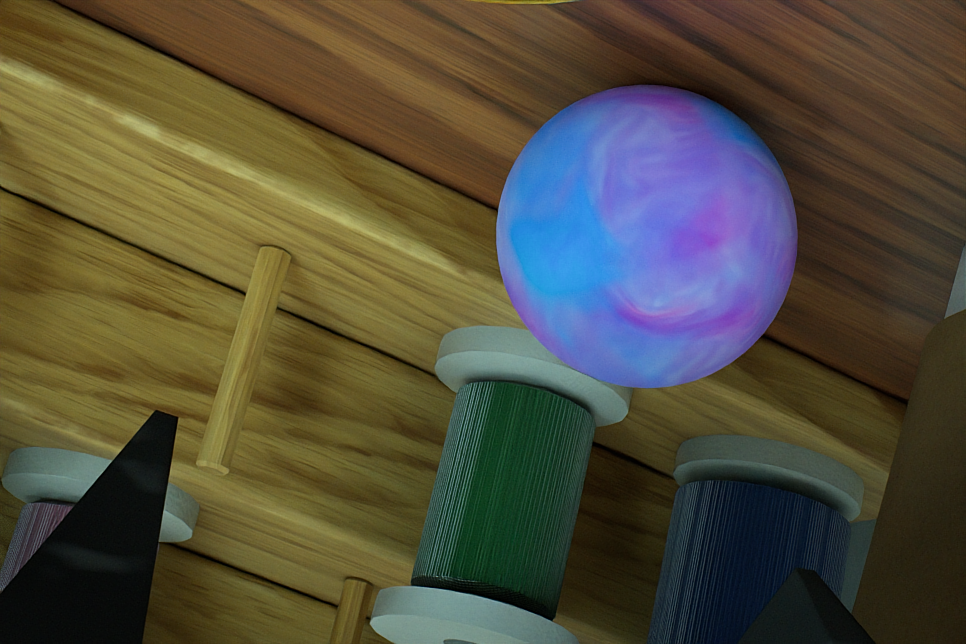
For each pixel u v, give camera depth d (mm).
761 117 271
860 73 256
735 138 256
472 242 311
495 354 322
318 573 356
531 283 254
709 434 344
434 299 320
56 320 318
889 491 262
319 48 284
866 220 291
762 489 337
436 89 286
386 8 269
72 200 319
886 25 244
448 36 272
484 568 310
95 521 126
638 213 247
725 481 340
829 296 316
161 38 292
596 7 256
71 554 122
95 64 289
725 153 253
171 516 326
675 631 332
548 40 267
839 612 146
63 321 318
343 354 341
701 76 266
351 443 337
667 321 249
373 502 336
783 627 149
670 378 256
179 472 322
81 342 319
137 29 291
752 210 251
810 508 337
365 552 336
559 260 251
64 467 322
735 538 334
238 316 333
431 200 310
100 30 291
